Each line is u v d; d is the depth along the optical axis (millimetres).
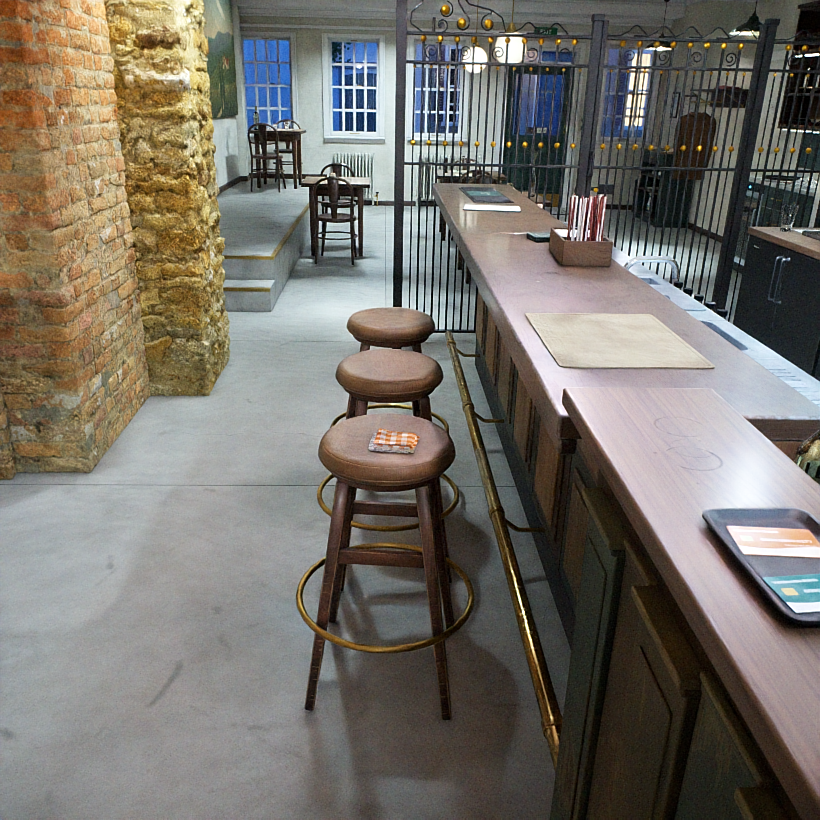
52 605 2515
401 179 4593
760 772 695
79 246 3246
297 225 7714
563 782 1378
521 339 1590
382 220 10428
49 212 2961
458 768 1939
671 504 849
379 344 2957
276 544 2884
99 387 3469
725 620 661
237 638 2383
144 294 4048
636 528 842
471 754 1981
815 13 7093
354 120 11482
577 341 1575
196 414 4028
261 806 1824
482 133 11512
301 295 6454
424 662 2300
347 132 11540
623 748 1040
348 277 7128
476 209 3390
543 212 3382
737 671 604
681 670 837
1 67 2754
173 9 3535
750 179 7372
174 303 4070
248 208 8578
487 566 2778
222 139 9963
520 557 2837
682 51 10624
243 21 10829
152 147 3768
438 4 10399
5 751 1959
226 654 2314
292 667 2268
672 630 900
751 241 4572
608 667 1172
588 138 4541
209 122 4221
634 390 1182
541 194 11924
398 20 4262
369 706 2129
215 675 2230
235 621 2459
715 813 792
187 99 3780
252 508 3130
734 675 606
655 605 944
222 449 3641
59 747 1974
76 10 3204
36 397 3244
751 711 578
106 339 3563
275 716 2088
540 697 1866
